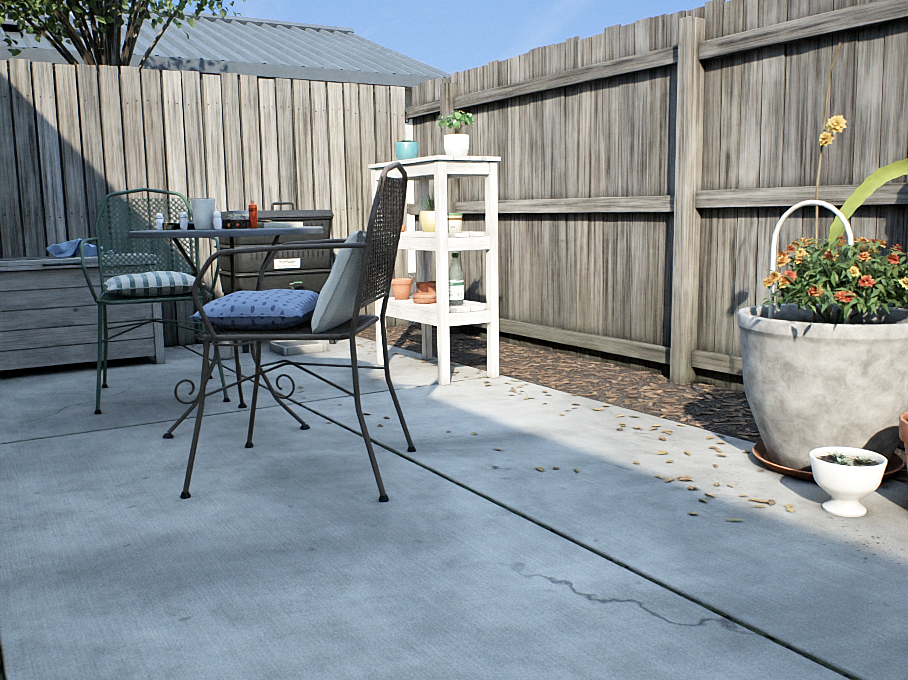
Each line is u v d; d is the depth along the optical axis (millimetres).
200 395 2176
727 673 1314
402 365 4106
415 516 2041
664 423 2893
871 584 1613
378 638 1449
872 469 1919
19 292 3882
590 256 4131
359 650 1409
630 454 2530
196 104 4774
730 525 1940
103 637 1460
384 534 1928
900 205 2759
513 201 4567
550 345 4475
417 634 1461
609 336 4072
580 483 2268
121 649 1419
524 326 4593
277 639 1450
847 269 2105
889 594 1568
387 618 1522
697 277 3535
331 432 2851
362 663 1368
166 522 2022
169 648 1421
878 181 2532
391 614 1537
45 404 3355
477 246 3619
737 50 3210
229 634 1469
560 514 2036
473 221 5001
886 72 2751
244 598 1610
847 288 2084
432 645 1423
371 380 3744
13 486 2310
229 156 4913
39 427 2978
